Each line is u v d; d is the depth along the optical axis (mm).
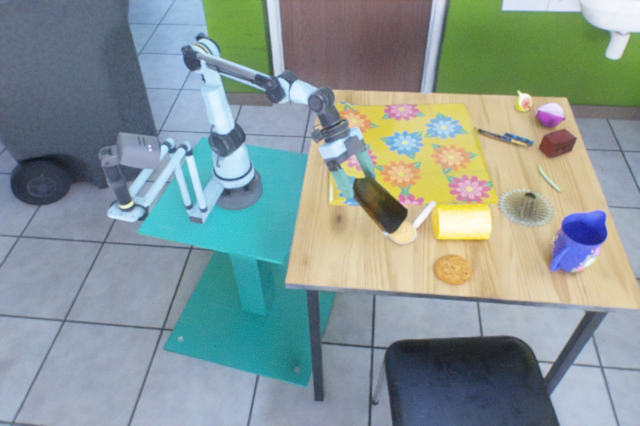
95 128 2292
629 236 2231
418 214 1354
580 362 1845
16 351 1956
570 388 1781
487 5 2429
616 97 2697
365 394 1793
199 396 1809
